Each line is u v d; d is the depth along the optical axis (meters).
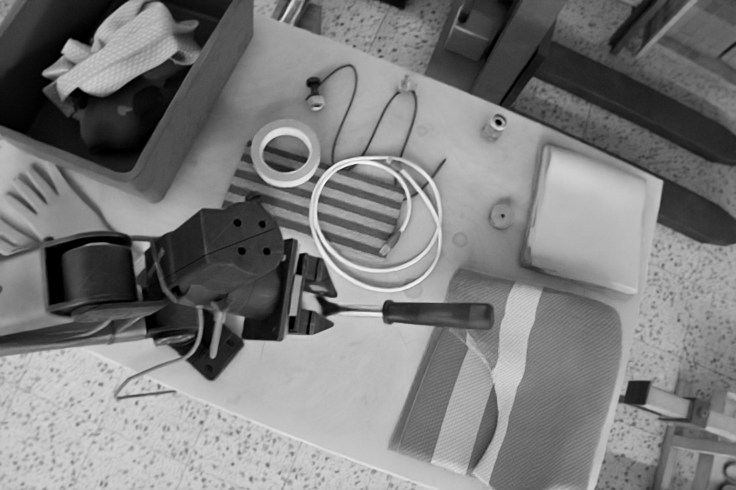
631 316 0.766
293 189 0.745
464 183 0.785
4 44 0.610
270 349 0.691
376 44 1.783
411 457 0.672
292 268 0.462
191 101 0.661
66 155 0.570
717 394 1.449
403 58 1.782
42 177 0.704
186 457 1.383
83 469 1.337
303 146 0.769
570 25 1.922
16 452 1.321
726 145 1.772
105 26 0.654
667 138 1.798
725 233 1.674
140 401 1.404
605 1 1.984
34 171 0.705
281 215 0.734
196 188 0.733
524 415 0.686
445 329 0.718
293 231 0.730
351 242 0.736
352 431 0.677
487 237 0.768
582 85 1.745
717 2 1.657
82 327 0.489
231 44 0.715
